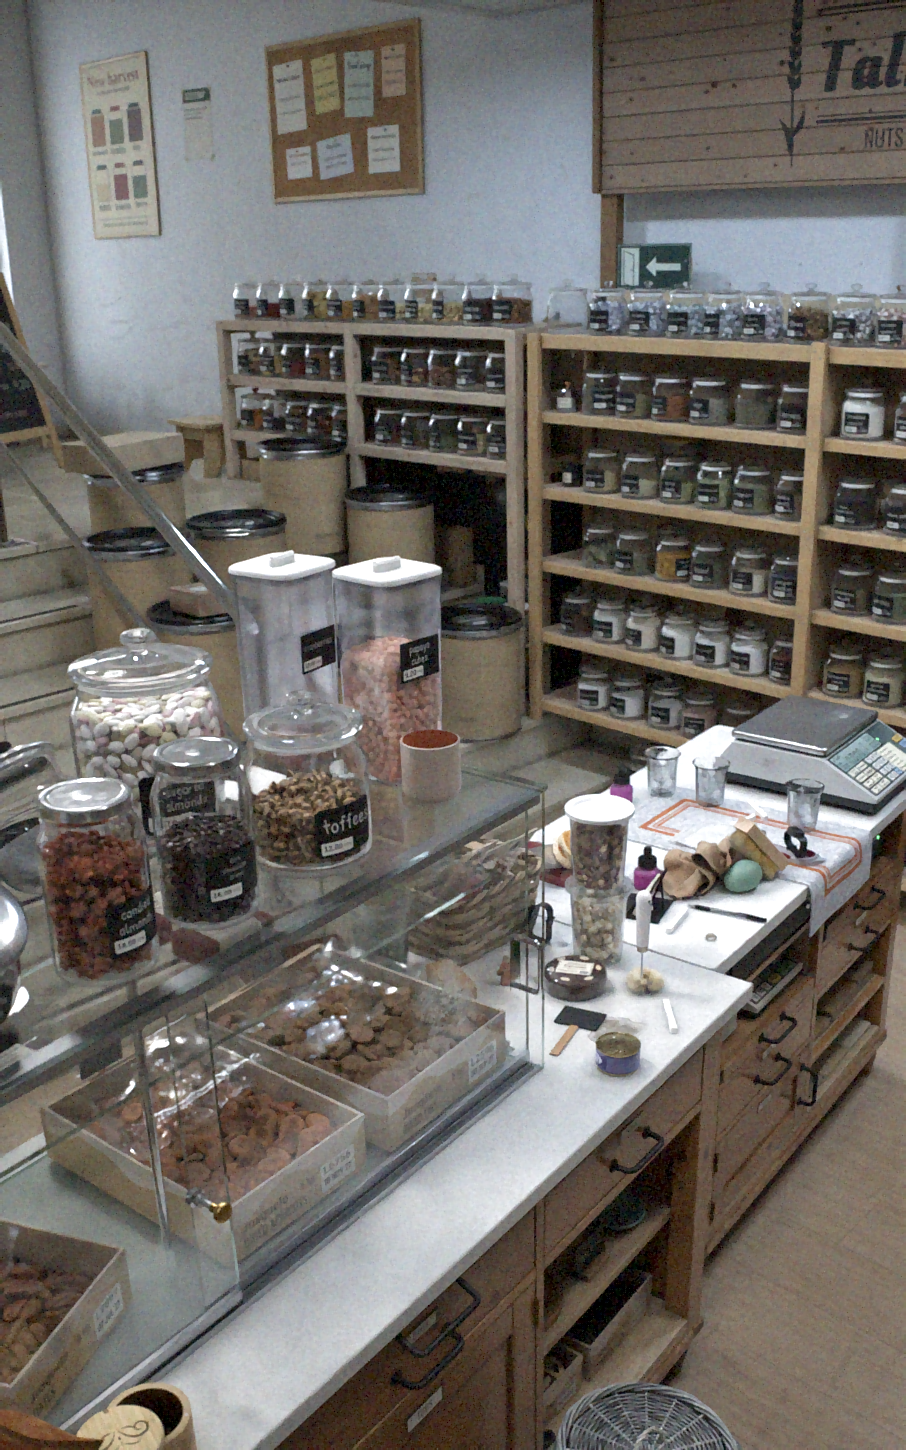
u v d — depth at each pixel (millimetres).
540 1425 2012
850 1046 3254
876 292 3956
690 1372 2513
